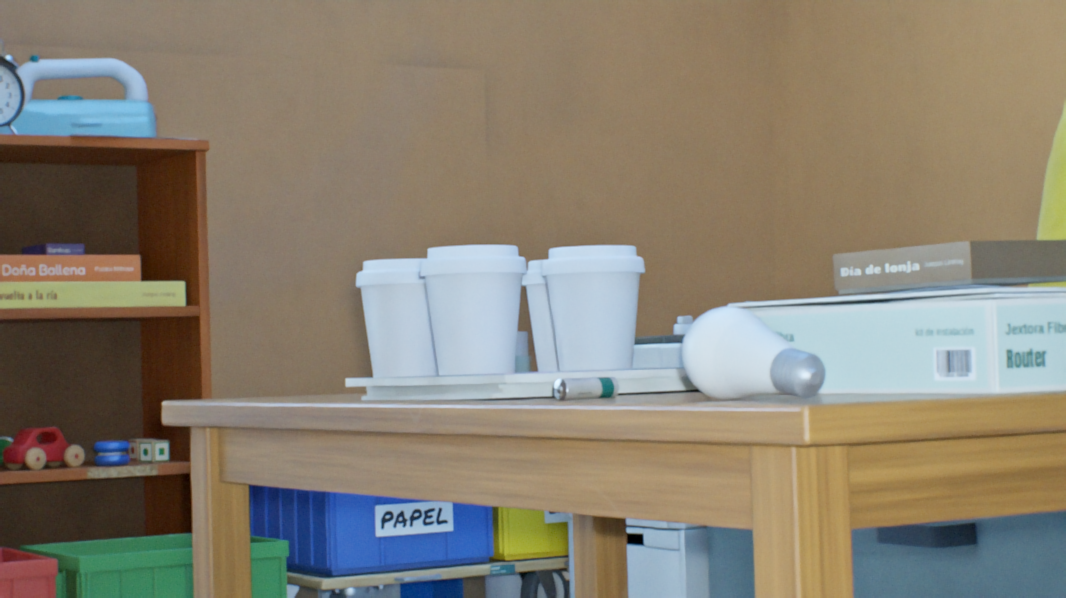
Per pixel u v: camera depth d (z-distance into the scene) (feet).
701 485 3.985
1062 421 3.897
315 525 10.004
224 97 11.671
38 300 10.087
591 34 12.970
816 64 13.268
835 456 3.737
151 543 10.173
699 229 13.337
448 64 12.429
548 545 10.503
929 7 12.365
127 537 11.124
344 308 12.004
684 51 13.335
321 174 11.963
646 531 9.690
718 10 13.490
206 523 5.990
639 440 4.034
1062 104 11.460
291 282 11.837
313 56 11.968
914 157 12.490
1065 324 4.056
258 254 11.739
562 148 12.823
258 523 10.550
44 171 10.972
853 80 12.961
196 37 11.599
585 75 12.934
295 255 11.857
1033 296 4.013
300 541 10.144
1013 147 11.783
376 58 12.180
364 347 12.060
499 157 12.586
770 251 13.627
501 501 4.631
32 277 10.214
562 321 5.874
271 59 11.831
